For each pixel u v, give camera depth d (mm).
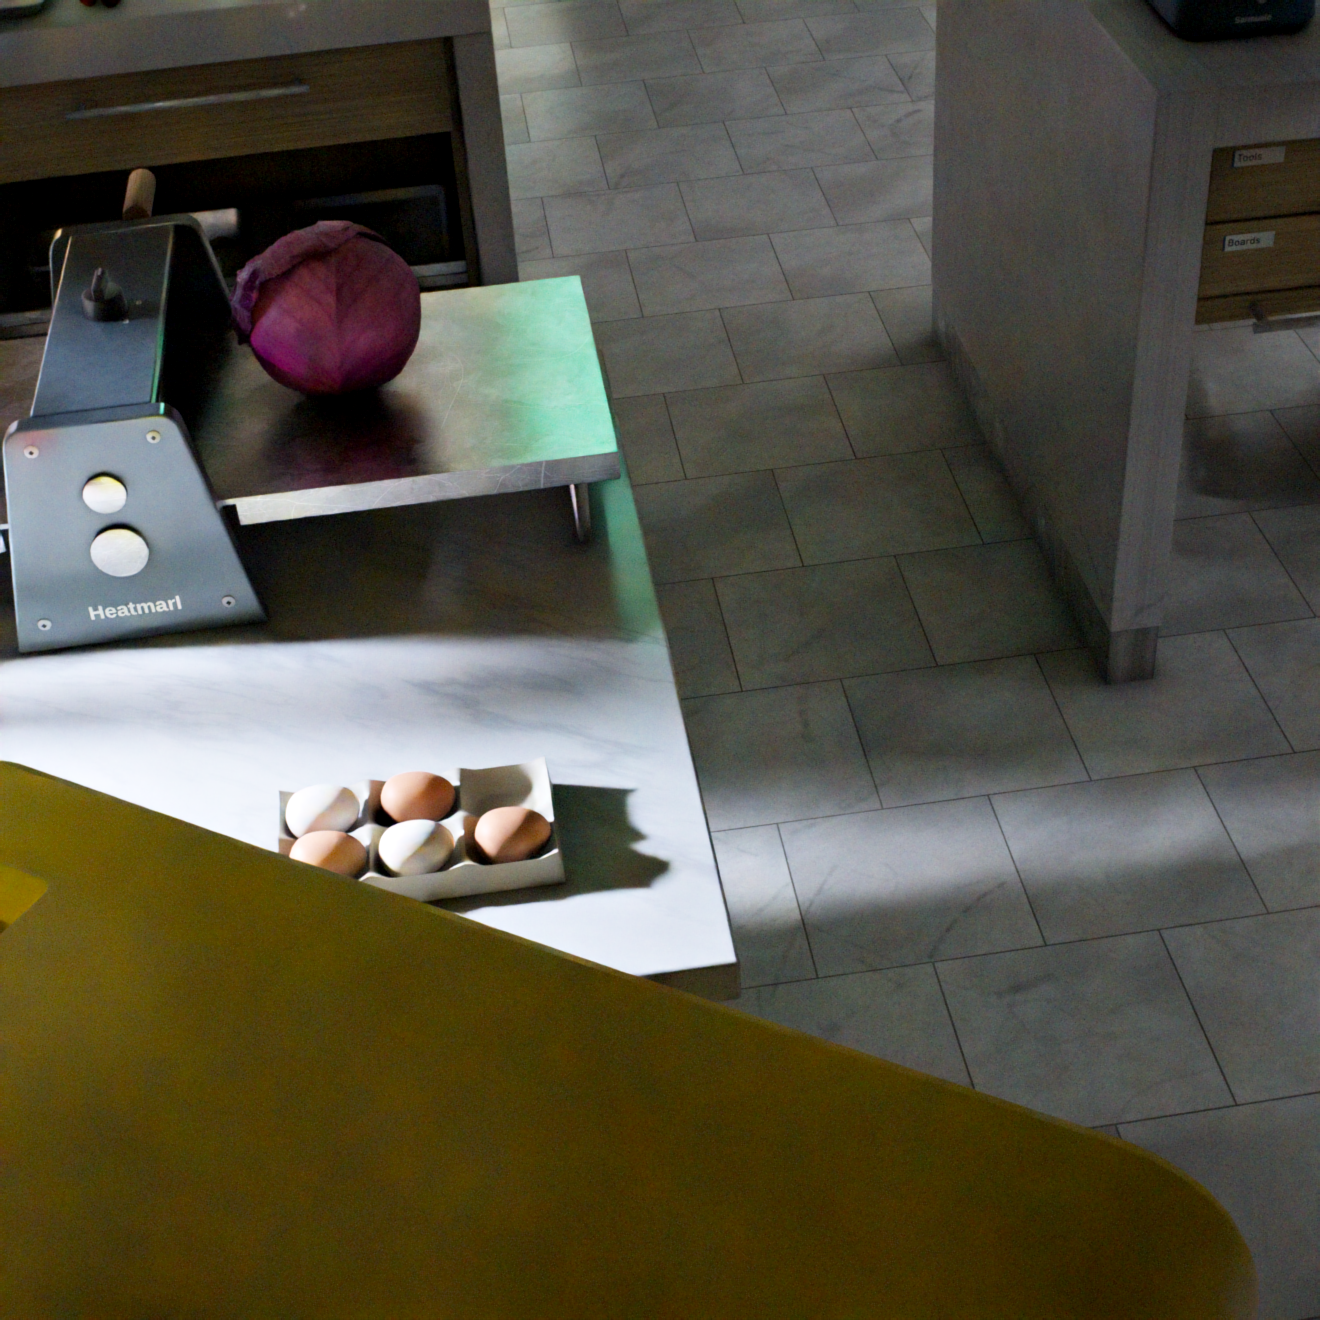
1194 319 2702
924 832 2843
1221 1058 2494
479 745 1660
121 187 3541
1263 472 3495
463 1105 817
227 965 889
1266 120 2539
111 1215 785
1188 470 3513
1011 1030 2551
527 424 1819
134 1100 831
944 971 2636
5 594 1867
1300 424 3608
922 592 3280
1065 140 2903
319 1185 790
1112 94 2669
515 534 1894
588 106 4888
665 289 4135
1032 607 3233
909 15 5238
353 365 1801
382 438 1815
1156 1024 2544
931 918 2712
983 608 3238
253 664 1762
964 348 3691
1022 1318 720
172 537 1739
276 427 1841
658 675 1718
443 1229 770
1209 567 3289
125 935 909
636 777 1618
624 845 1557
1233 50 2596
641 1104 811
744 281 4142
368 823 1551
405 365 1915
